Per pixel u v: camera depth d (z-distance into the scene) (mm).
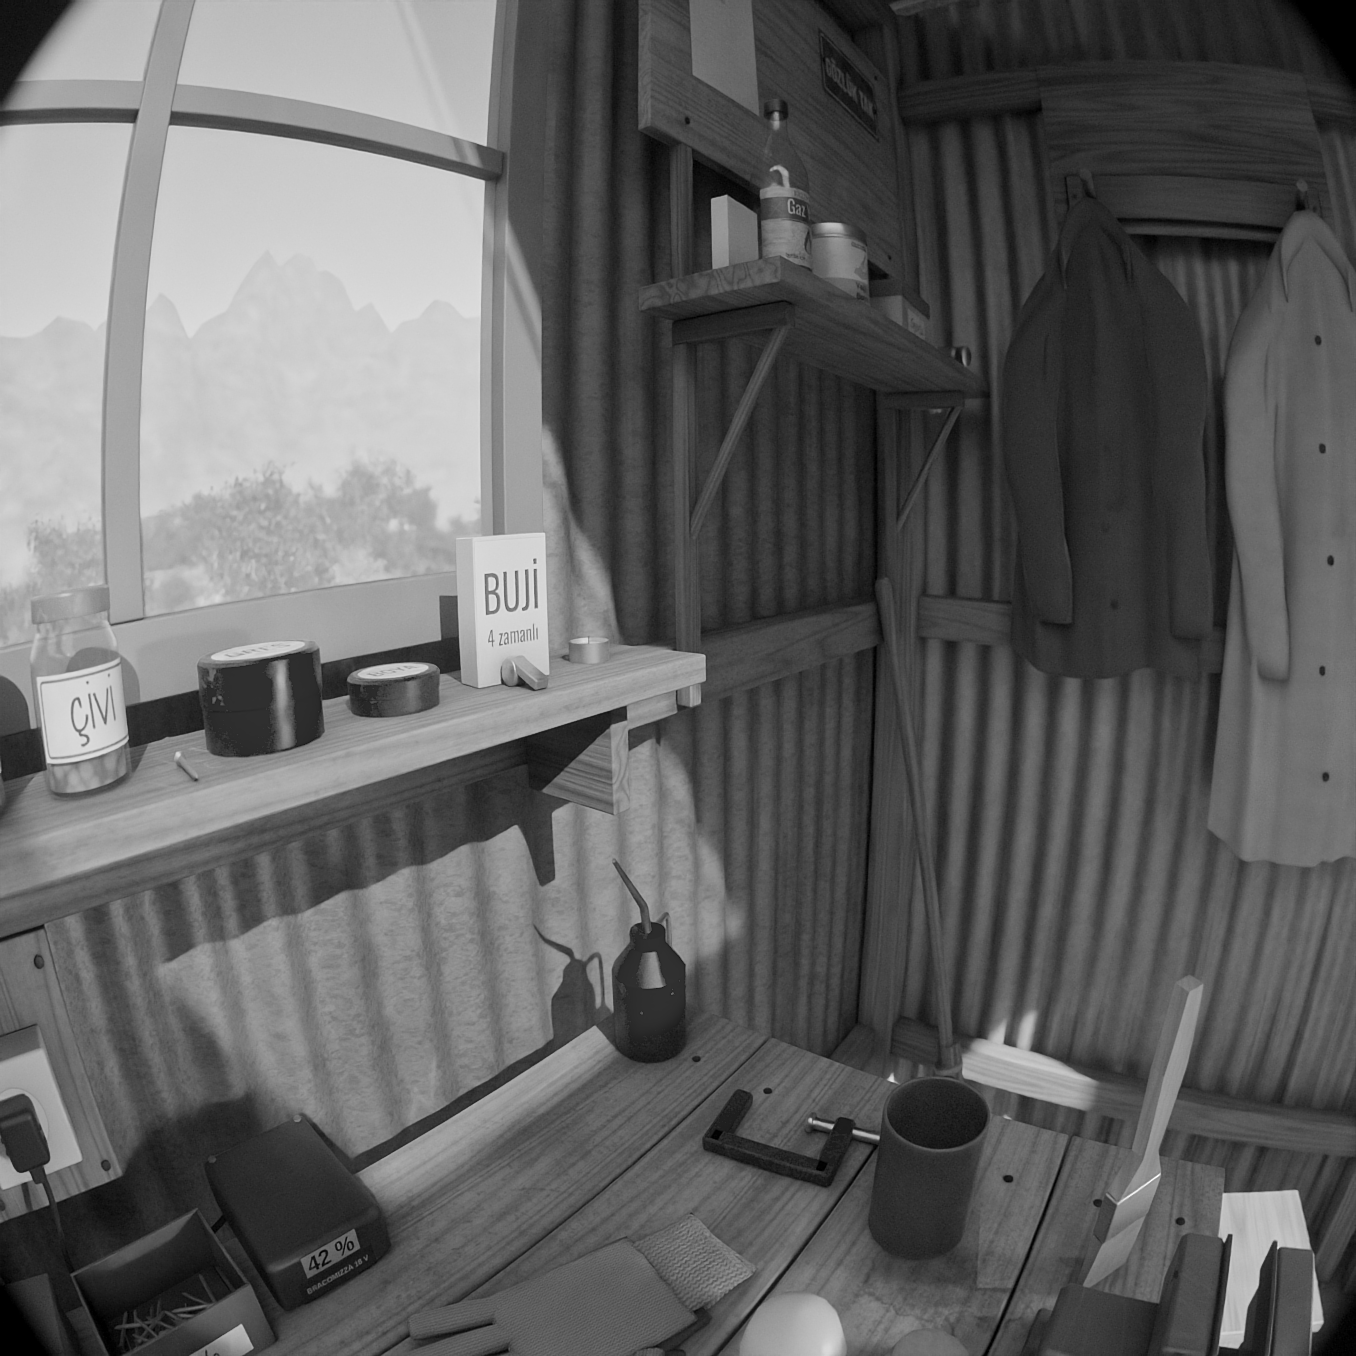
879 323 894
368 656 666
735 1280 450
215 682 408
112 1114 452
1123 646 1183
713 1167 584
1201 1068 1230
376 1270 452
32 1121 308
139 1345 299
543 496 820
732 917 1214
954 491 1465
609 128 814
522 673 588
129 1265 341
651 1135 625
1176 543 1073
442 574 661
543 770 738
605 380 865
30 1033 348
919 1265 464
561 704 581
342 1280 430
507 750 733
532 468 731
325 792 425
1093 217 1064
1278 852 1035
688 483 883
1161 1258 404
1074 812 1398
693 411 878
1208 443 1118
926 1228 461
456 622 677
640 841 1008
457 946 775
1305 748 971
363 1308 416
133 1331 312
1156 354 1035
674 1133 626
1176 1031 364
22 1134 299
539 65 659
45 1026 367
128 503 425
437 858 754
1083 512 1185
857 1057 1569
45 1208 376
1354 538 876
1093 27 1058
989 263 1328
